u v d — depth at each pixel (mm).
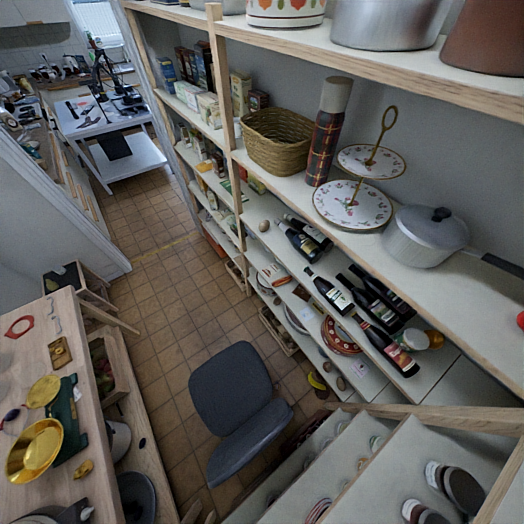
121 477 1074
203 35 1067
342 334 1020
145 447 1189
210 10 548
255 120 798
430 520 448
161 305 2038
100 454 777
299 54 406
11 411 830
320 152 614
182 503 1282
